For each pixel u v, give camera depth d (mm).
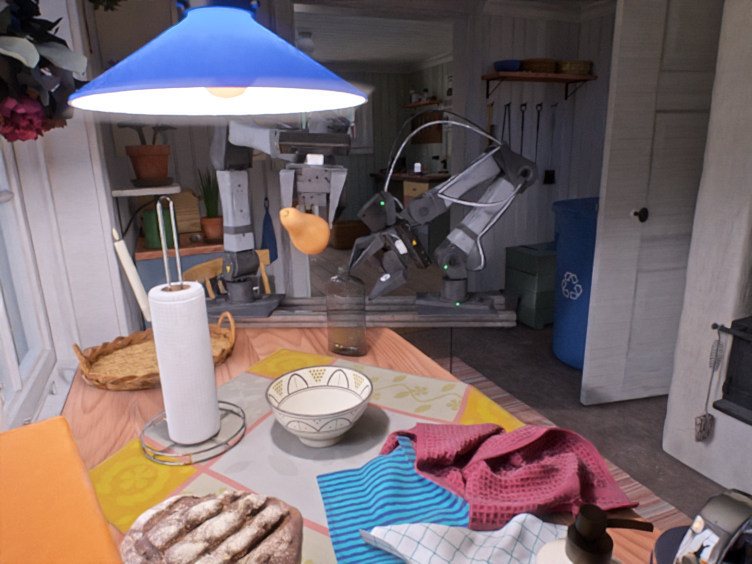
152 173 1509
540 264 3109
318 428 677
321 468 679
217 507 459
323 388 810
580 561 339
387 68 5983
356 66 5814
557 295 2727
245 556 427
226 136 1117
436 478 621
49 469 309
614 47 1891
